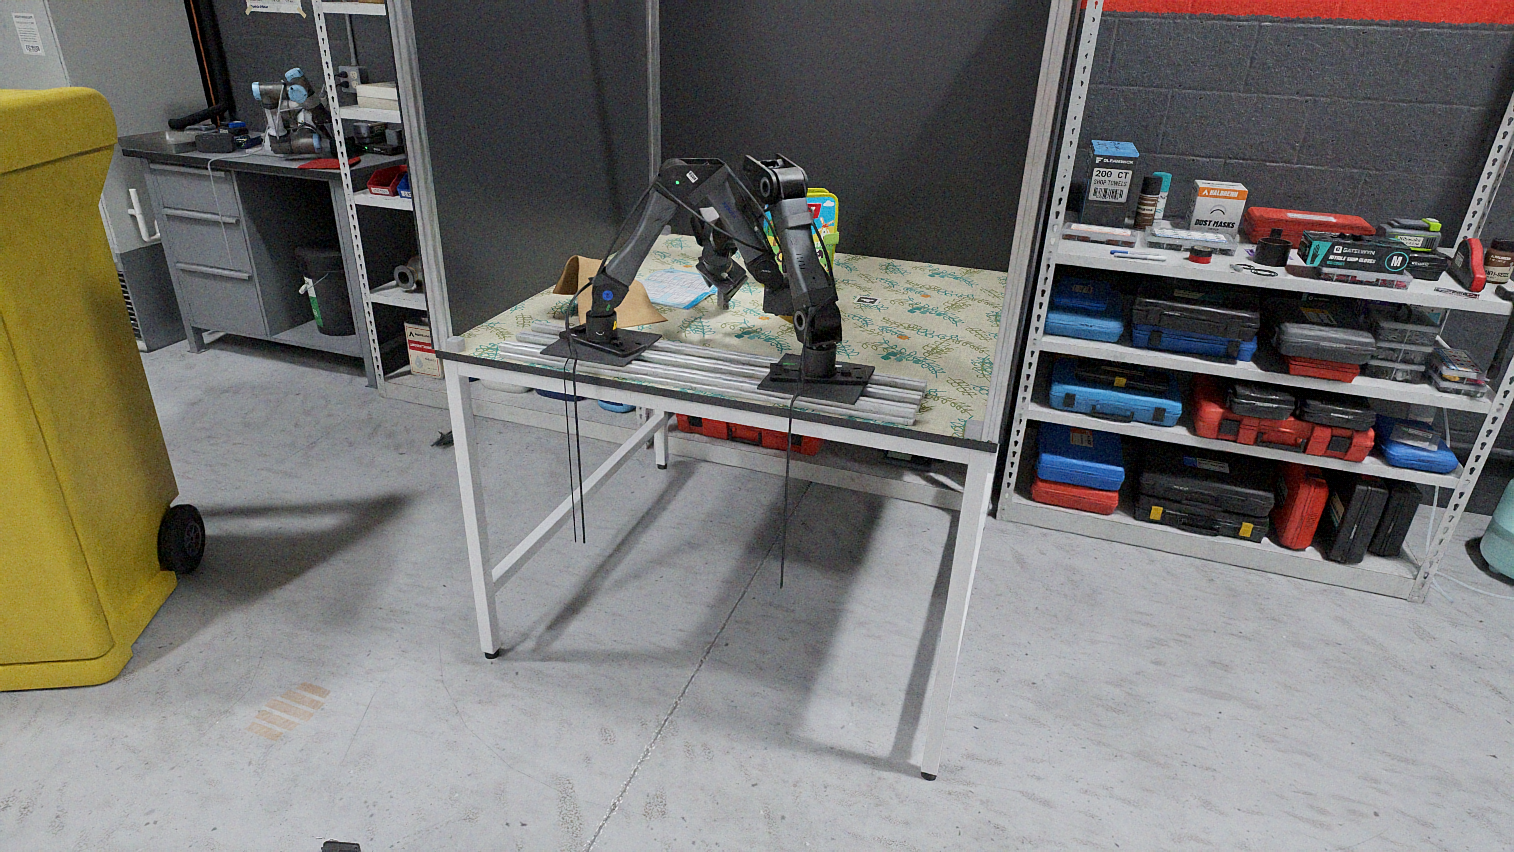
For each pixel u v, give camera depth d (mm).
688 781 1946
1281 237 2652
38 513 1940
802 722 2113
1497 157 2607
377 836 1799
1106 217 2803
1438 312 2703
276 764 1956
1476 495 3060
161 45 3849
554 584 2571
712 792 1921
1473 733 2143
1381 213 2820
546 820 1845
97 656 2112
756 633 2400
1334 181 2828
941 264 2618
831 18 2439
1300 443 2545
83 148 2103
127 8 3688
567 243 2364
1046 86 1327
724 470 3208
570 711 2123
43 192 1977
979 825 1864
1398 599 2621
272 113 3359
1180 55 2829
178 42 3918
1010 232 2518
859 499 3051
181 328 4170
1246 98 2817
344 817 1837
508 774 1949
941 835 1839
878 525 2905
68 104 2052
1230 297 2574
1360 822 1899
